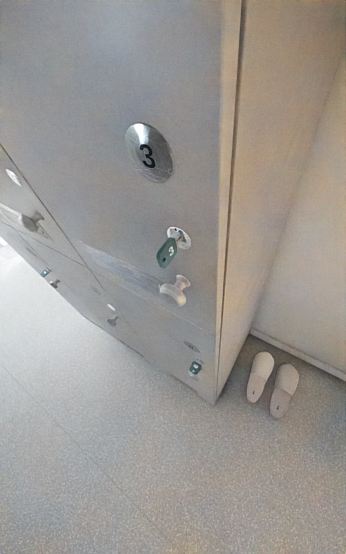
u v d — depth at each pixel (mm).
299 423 1028
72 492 979
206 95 112
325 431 1000
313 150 493
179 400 1142
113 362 1300
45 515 945
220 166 137
